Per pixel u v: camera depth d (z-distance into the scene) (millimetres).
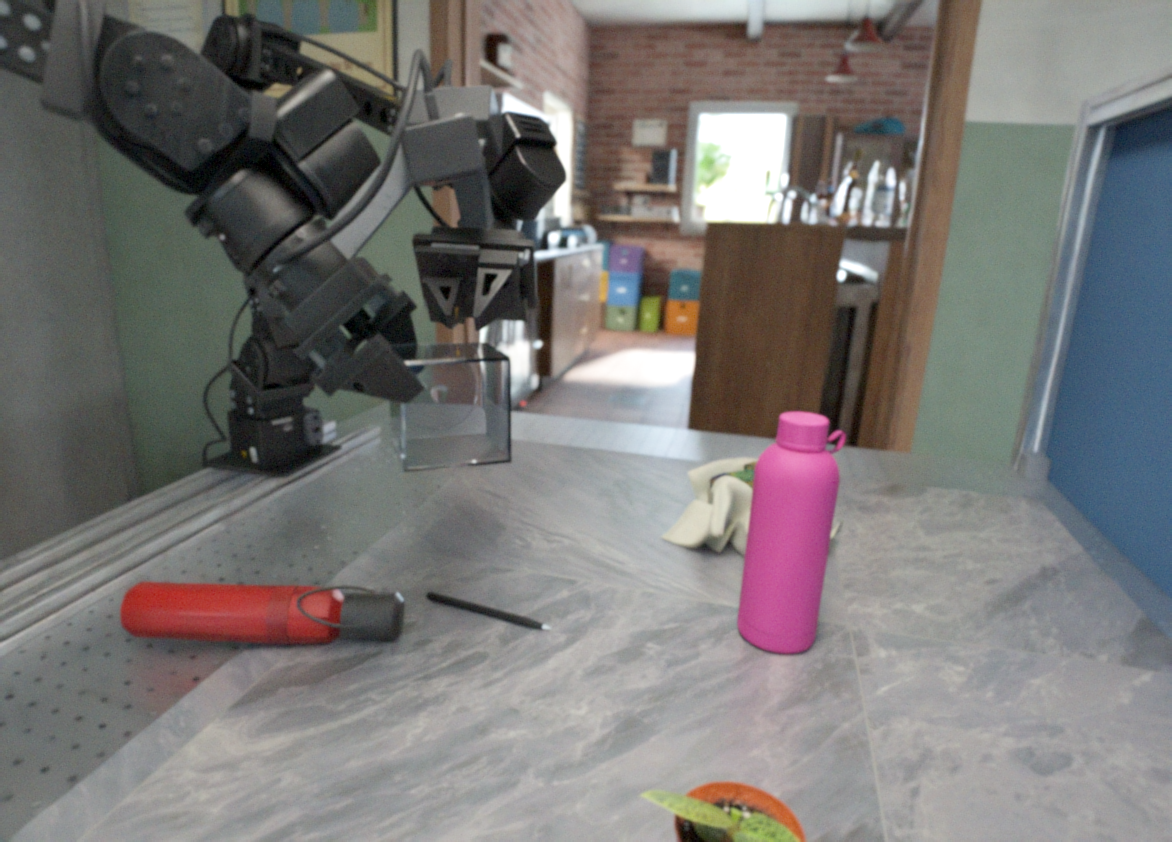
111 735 534
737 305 2536
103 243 1855
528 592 759
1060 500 1070
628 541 887
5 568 711
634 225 7457
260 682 604
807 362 2524
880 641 692
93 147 1785
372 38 1551
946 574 829
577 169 7015
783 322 2514
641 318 7356
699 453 1239
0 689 578
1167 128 908
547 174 625
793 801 495
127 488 2022
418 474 1097
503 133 618
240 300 1818
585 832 466
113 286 1901
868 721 578
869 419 2524
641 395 4686
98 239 1838
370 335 533
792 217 6493
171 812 466
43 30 366
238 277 1801
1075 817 482
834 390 2985
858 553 877
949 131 1338
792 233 2429
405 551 844
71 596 685
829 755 540
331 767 514
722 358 2599
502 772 515
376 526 912
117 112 380
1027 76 1285
